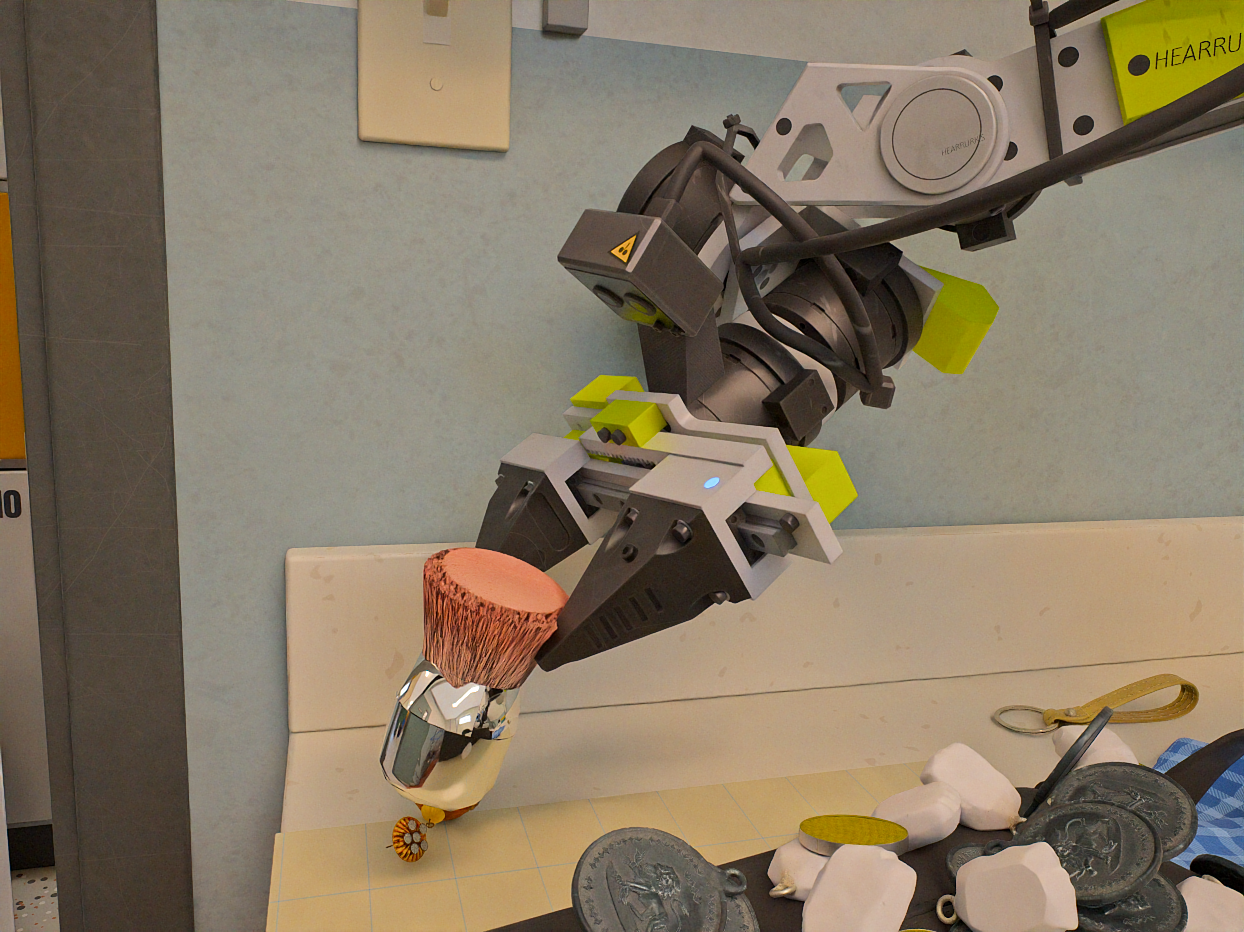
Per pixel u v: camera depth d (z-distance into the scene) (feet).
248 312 1.502
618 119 1.605
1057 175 0.867
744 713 1.727
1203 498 2.112
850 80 1.216
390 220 1.535
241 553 1.567
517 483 1.342
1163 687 1.757
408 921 1.134
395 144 1.516
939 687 1.879
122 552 1.492
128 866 1.584
